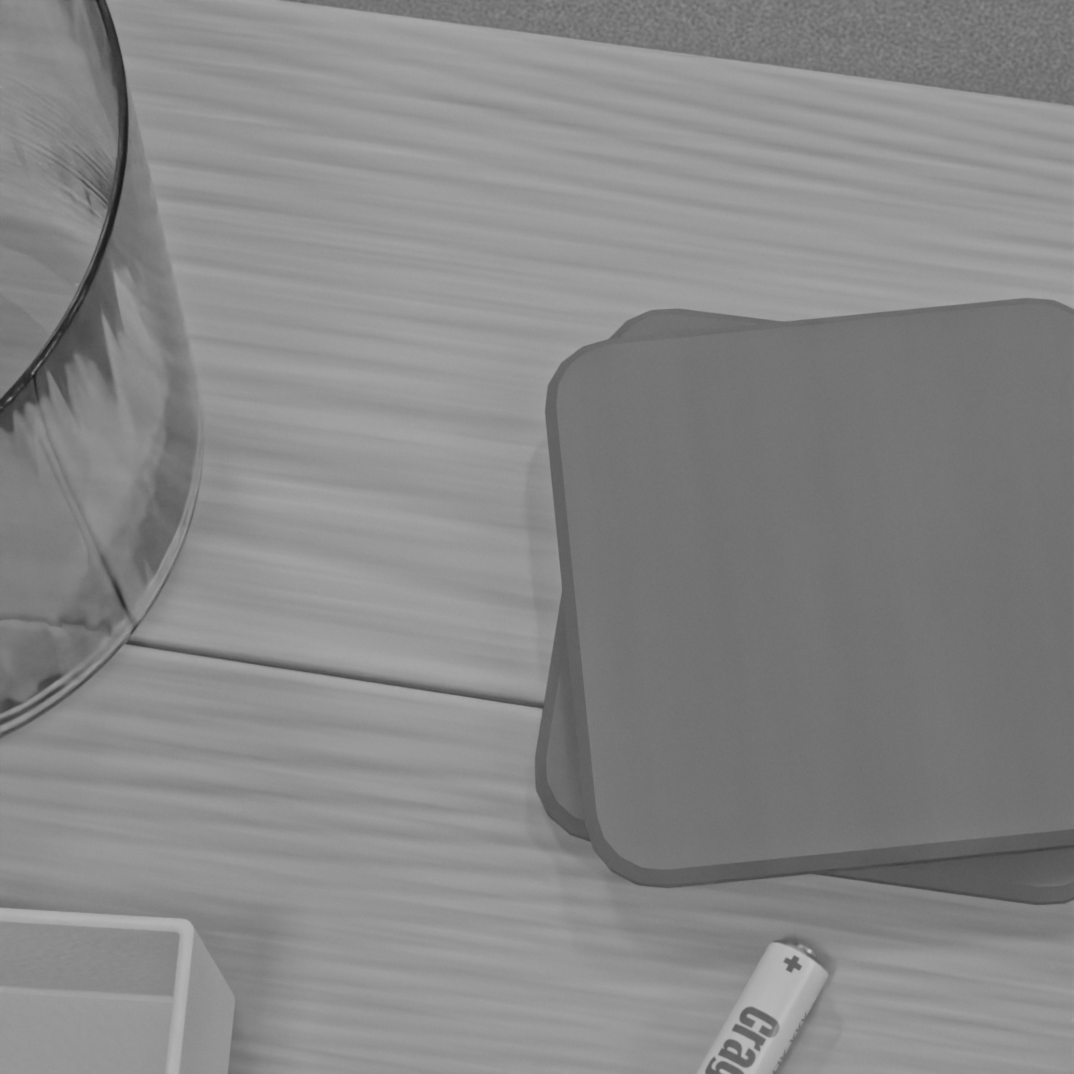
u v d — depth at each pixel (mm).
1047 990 494
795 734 498
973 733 497
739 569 509
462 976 498
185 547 526
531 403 534
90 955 473
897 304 538
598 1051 493
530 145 551
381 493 529
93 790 512
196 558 526
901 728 498
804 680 501
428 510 527
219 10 564
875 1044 492
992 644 502
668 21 1038
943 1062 491
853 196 545
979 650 502
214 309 542
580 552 511
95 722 516
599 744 499
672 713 500
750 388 520
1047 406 517
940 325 523
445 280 542
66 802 511
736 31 1036
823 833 492
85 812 510
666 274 541
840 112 551
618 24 1039
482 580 522
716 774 496
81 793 512
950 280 539
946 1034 492
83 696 518
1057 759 495
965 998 494
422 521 527
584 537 512
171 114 556
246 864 506
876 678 501
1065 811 492
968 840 491
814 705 500
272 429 534
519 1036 495
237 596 523
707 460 516
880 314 525
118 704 517
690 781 496
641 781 496
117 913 504
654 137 551
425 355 538
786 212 545
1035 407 517
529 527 525
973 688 500
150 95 558
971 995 494
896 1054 491
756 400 519
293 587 523
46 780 513
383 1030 496
